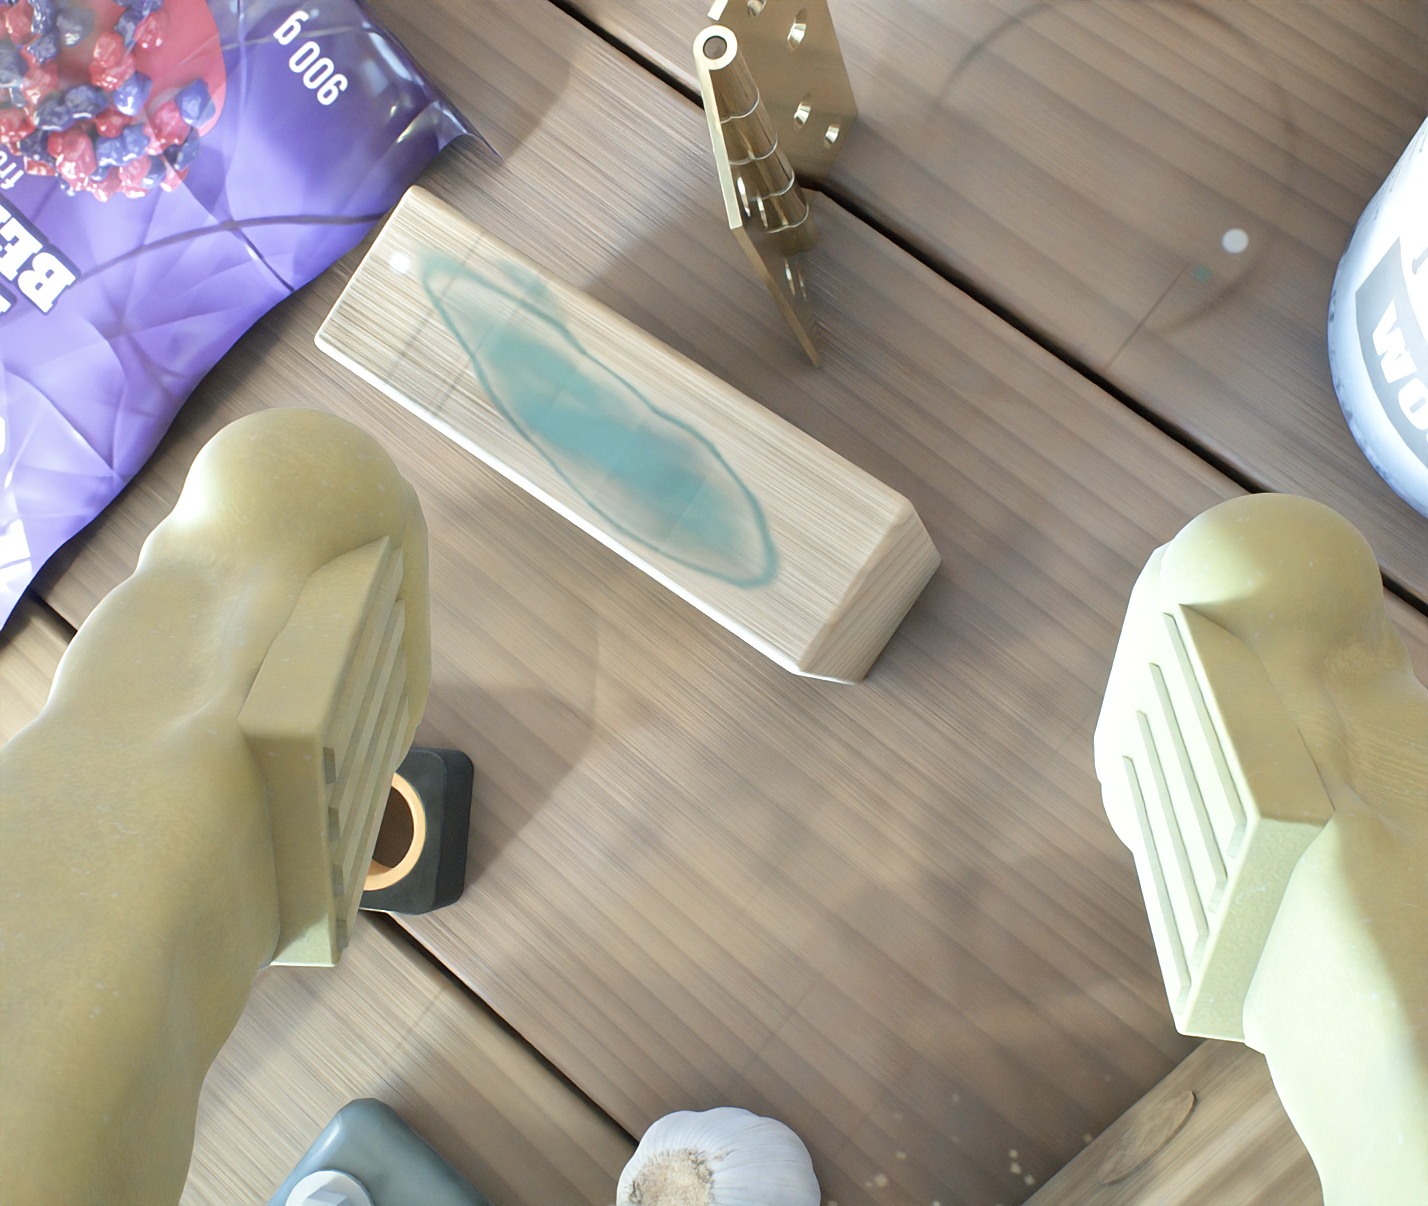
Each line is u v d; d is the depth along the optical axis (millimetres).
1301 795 95
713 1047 343
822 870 340
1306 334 325
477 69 374
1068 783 330
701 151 359
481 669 362
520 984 355
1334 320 318
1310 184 327
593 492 265
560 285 270
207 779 89
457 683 363
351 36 340
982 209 343
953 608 338
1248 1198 260
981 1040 330
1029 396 337
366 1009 363
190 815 86
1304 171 327
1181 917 104
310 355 379
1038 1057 327
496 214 370
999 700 334
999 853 332
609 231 363
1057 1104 325
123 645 101
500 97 372
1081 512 333
